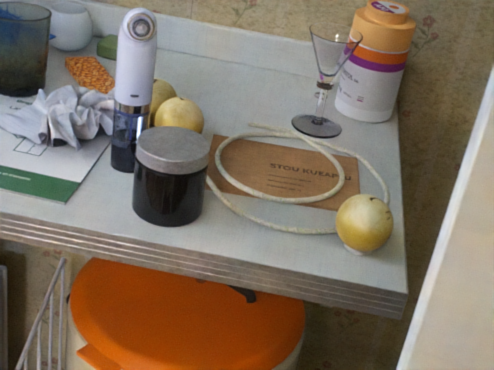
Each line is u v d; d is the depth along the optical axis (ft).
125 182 2.810
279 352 3.469
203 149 2.564
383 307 2.522
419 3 3.684
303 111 3.534
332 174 3.052
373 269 2.572
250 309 3.633
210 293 3.672
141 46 2.619
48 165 2.816
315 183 2.973
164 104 3.007
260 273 2.526
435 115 3.939
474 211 0.790
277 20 3.819
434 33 3.742
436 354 0.880
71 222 2.556
